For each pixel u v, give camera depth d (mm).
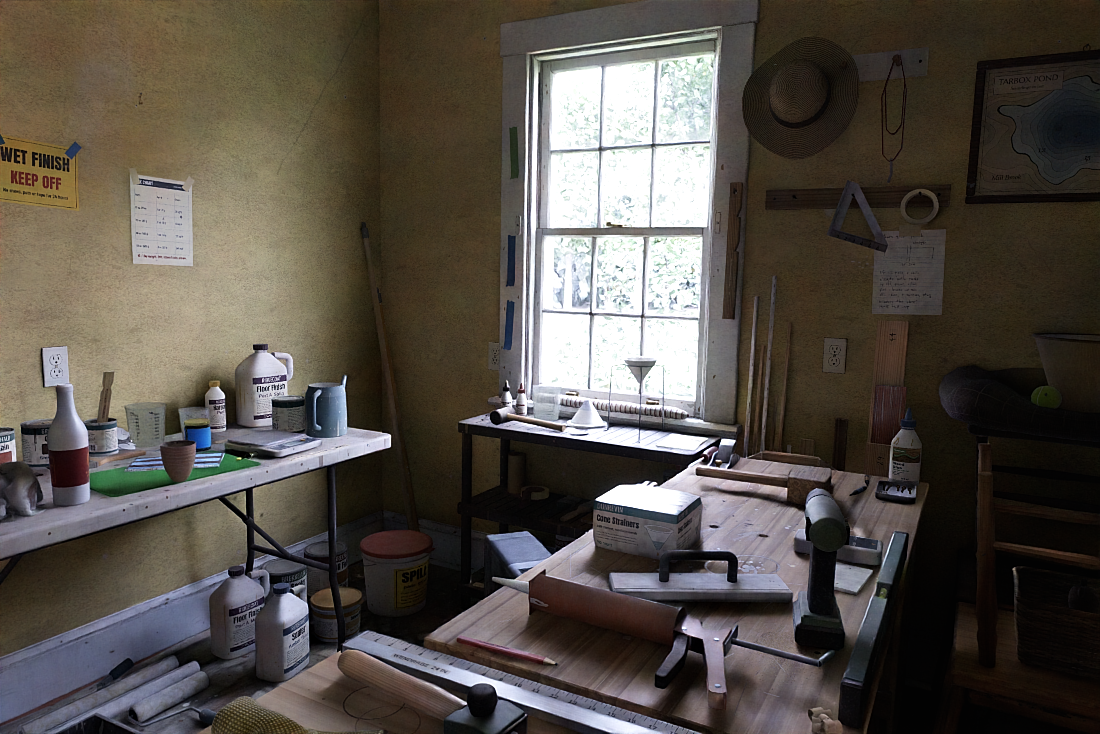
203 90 2601
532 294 3086
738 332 2656
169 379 2575
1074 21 2127
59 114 2207
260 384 2678
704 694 937
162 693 2250
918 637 2460
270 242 2894
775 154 2554
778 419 2636
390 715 880
